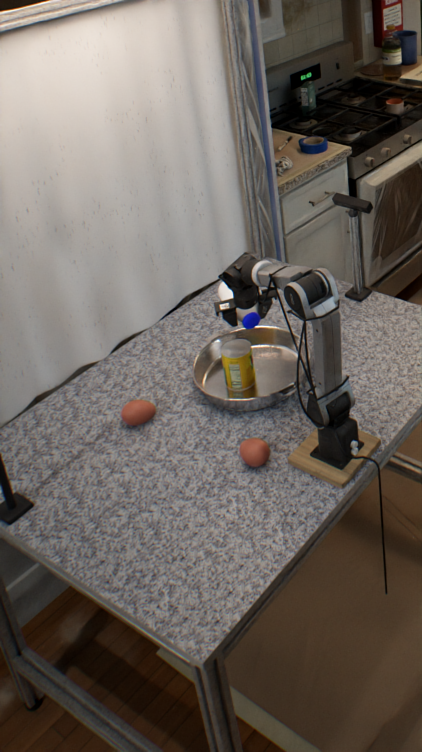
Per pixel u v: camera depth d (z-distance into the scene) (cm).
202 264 241.9
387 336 218.9
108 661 219.4
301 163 306.4
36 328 194.1
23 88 179.5
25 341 193.0
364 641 223.6
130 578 150.4
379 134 344.8
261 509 165.0
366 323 224.7
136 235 215.0
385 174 337.2
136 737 179.6
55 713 206.2
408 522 261.2
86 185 199.5
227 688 144.6
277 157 312.4
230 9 225.3
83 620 231.0
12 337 189.1
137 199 213.6
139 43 205.8
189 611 143.8
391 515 263.9
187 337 220.6
